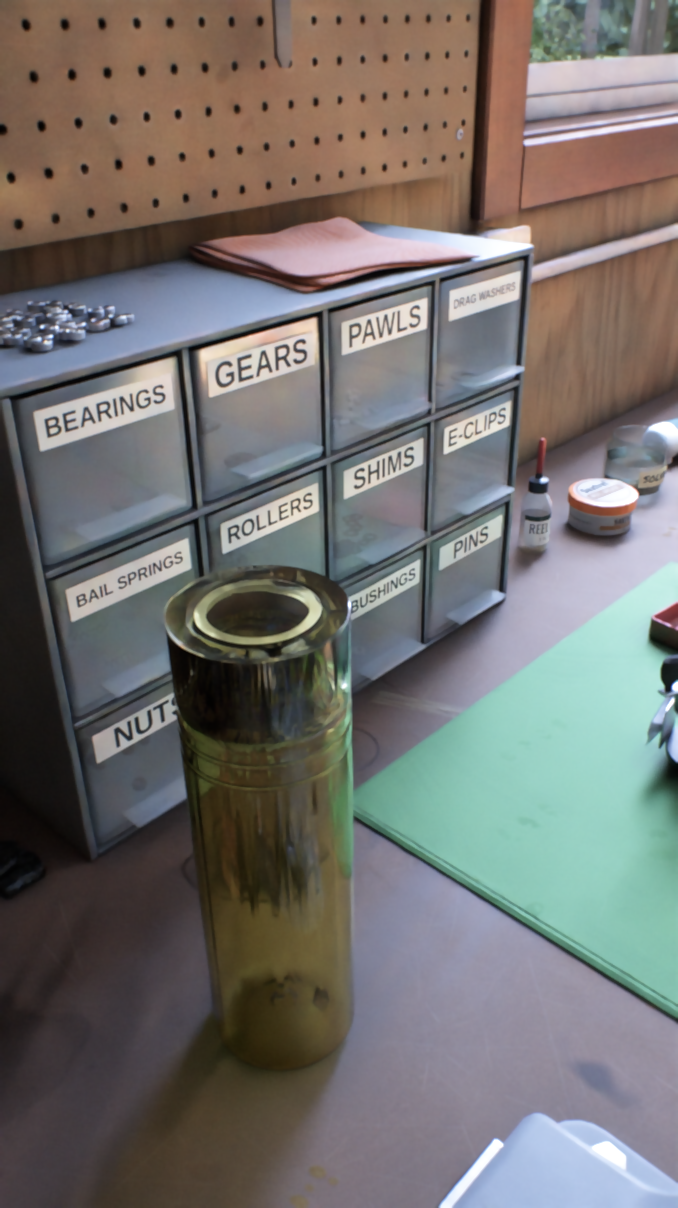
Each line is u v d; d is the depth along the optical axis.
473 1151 0.453
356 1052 0.498
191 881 0.599
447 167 0.850
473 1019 0.513
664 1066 0.488
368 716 0.739
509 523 0.843
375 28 0.739
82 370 0.489
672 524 1.010
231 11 0.646
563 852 0.610
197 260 0.701
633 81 1.171
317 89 0.719
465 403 0.735
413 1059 0.494
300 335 0.589
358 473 0.673
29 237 0.599
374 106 0.765
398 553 0.741
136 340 0.525
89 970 0.544
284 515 0.633
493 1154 0.388
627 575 0.919
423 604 0.795
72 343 0.522
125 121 0.619
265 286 0.628
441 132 0.829
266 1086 0.483
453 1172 0.445
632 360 1.270
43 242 0.607
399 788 0.664
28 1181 0.445
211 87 0.655
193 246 0.698
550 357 1.124
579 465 1.148
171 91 0.635
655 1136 0.458
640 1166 0.432
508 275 0.720
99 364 0.495
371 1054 0.497
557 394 1.163
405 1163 0.449
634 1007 0.518
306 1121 0.467
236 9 0.648
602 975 0.535
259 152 0.701
